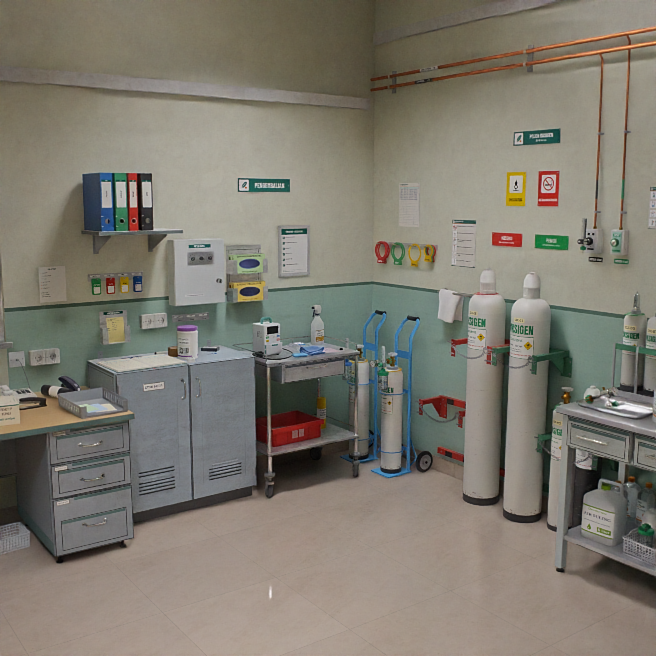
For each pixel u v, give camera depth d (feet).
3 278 14.360
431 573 13.061
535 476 14.988
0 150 14.045
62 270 14.924
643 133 13.185
